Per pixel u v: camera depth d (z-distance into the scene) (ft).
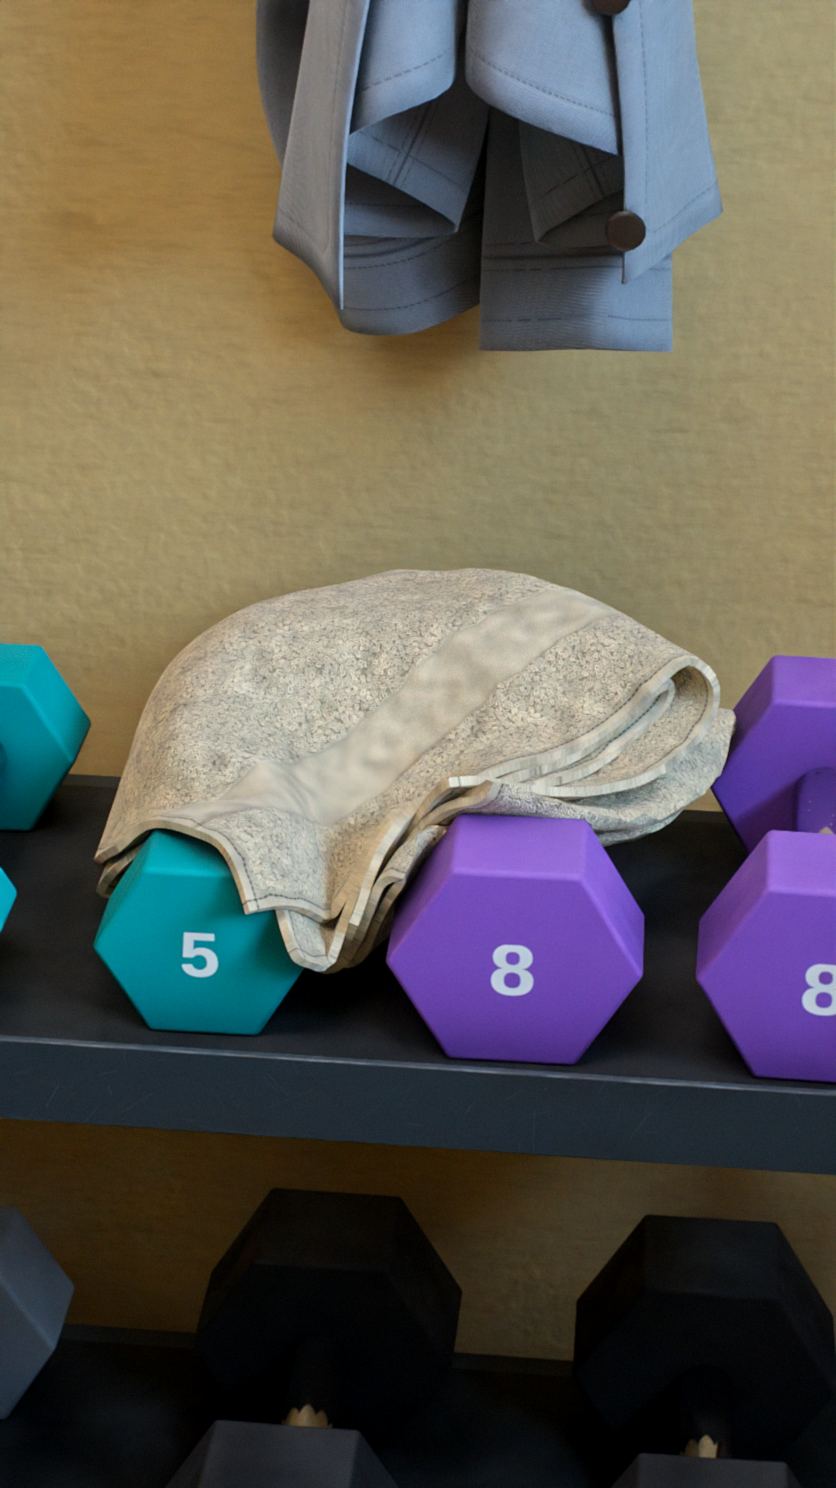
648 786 4.387
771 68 4.658
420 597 4.652
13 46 4.767
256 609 4.663
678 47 4.210
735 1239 5.122
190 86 4.767
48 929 4.522
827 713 4.538
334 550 5.121
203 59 4.745
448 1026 4.183
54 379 5.027
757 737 4.572
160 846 4.199
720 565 5.059
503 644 4.489
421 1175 5.715
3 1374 5.230
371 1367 5.138
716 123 4.707
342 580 5.146
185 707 4.482
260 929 4.171
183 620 5.213
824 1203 5.648
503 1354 5.896
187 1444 5.232
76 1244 5.879
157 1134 5.734
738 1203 5.668
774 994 4.107
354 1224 5.149
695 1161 4.170
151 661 5.258
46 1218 5.856
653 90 4.167
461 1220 5.754
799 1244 5.698
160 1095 4.212
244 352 4.969
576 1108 4.149
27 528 5.162
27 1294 5.186
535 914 4.086
